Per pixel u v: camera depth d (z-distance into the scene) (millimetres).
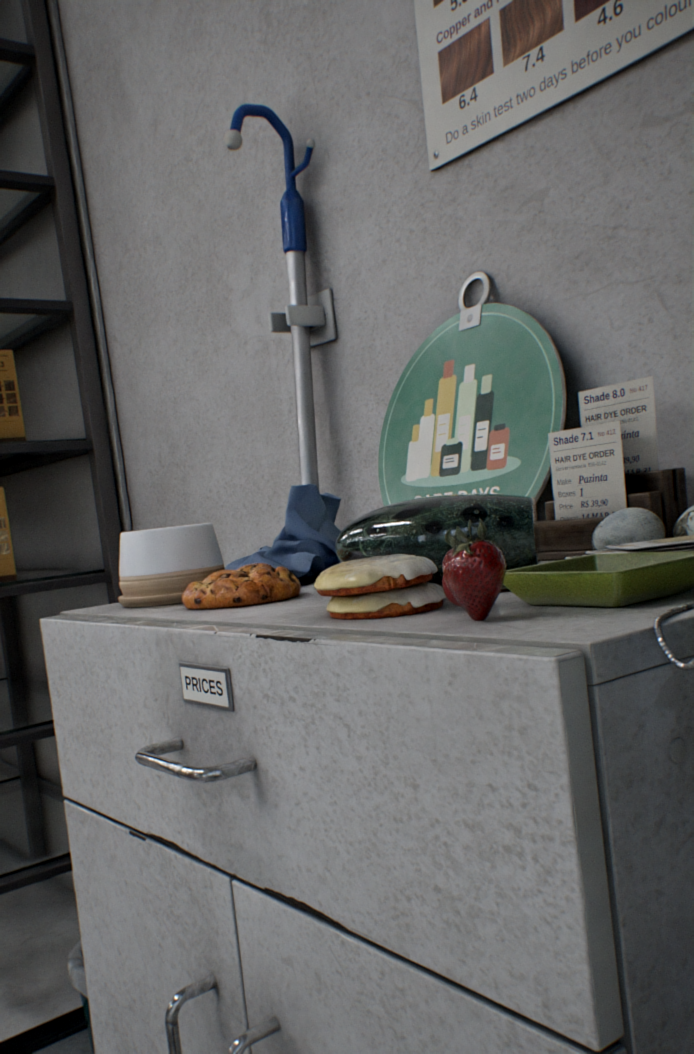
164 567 819
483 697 425
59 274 1796
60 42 1660
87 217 1684
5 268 2007
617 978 409
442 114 992
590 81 850
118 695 753
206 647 626
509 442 917
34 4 1644
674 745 429
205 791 655
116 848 798
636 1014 413
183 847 695
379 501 1164
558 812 400
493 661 417
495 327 952
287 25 1181
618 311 863
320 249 1189
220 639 610
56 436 1923
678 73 792
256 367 1338
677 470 766
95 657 780
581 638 412
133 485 1705
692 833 438
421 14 997
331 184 1155
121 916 808
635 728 415
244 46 1256
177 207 1447
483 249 979
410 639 481
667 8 788
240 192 1310
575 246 890
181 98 1395
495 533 656
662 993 424
